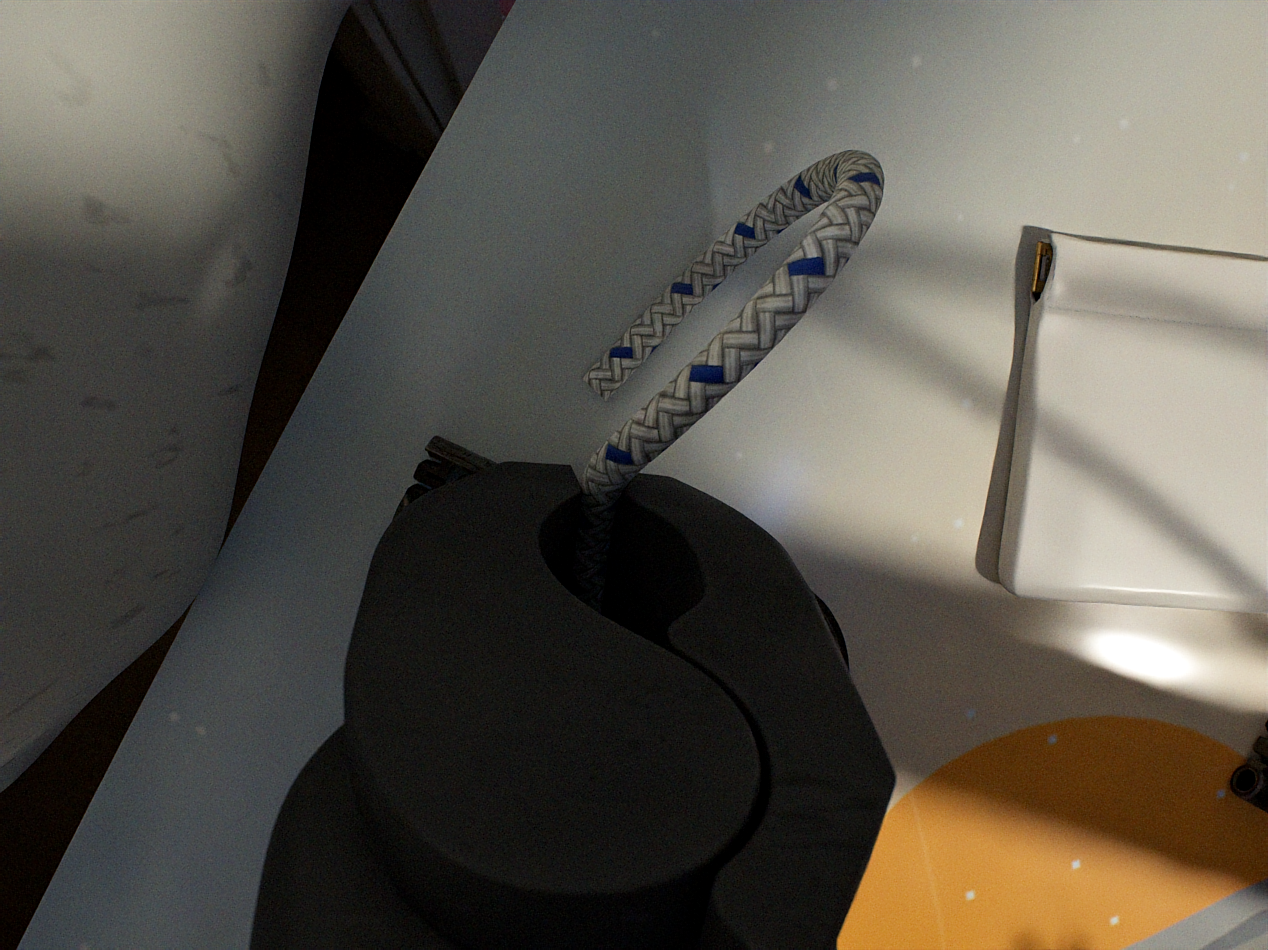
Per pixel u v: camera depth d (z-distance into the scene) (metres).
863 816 0.089
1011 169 0.225
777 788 0.091
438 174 0.218
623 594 0.170
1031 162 0.225
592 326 0.225
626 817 0.085
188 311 0.171
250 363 0.214
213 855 0.238
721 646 0.114
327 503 0.227
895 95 0.221
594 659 0.108
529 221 0.220
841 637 0.229
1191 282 0.225
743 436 0.231
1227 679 0.248
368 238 1.038
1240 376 0.228
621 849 0.081
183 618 1.087
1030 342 0.228
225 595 0.229
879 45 0.219
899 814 0.248
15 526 0.133
